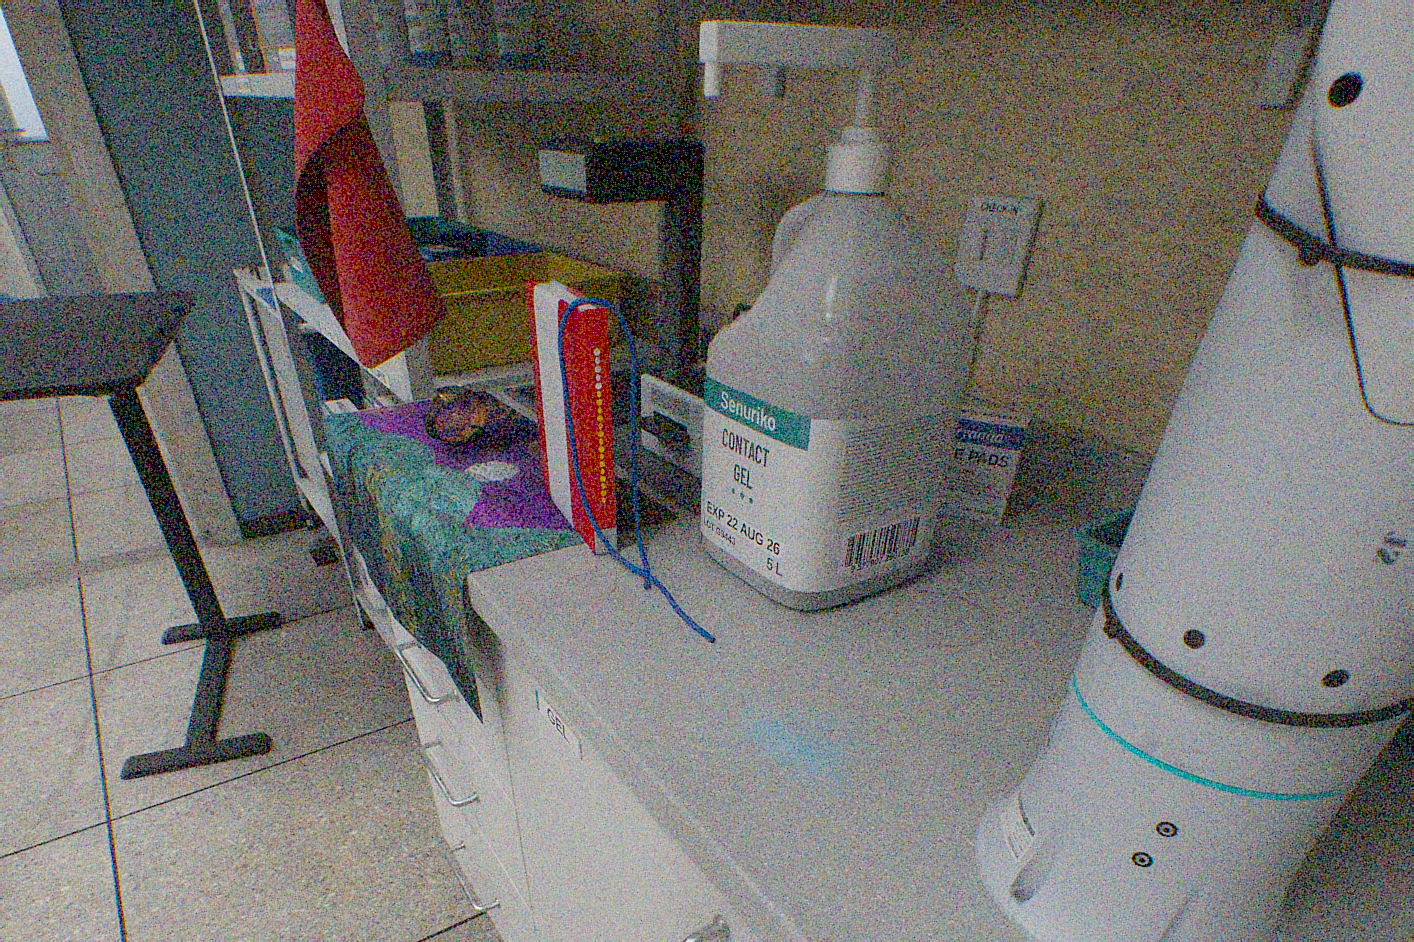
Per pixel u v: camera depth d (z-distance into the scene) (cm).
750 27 45.6
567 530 78.7
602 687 58.6
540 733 77.6
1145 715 33.8
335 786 182.1
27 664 219.0
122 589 251.8
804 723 55.6
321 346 196.5
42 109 207.5
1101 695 35.8
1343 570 26.8
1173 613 31.4
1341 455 25.3
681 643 63.3
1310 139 23.7
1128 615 33.6
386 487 87.5
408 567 87.1
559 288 71.5
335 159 68.2
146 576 258.5
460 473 90.1
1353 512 25.8
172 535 204.5
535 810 89.2
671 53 108.3
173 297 183.7
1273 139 62.0
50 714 201.8
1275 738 31.0
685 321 107.7
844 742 54.0
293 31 128.1
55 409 390.8
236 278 238.5
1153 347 74.4
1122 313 75.7
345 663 220.5
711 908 56.5
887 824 48.1
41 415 383.6
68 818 173.3
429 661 111.7
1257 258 25.7
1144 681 33.4
